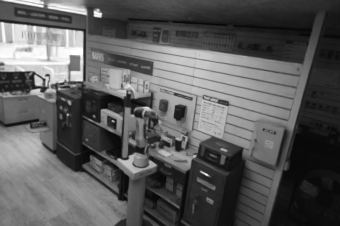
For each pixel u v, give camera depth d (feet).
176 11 9.742
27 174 11.182
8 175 10.946
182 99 9.108
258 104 7.360
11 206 9.143
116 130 9.577
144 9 10.397
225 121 8.143
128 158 7.889
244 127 7.762
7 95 15.570
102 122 10.117
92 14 12.362
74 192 10.343
